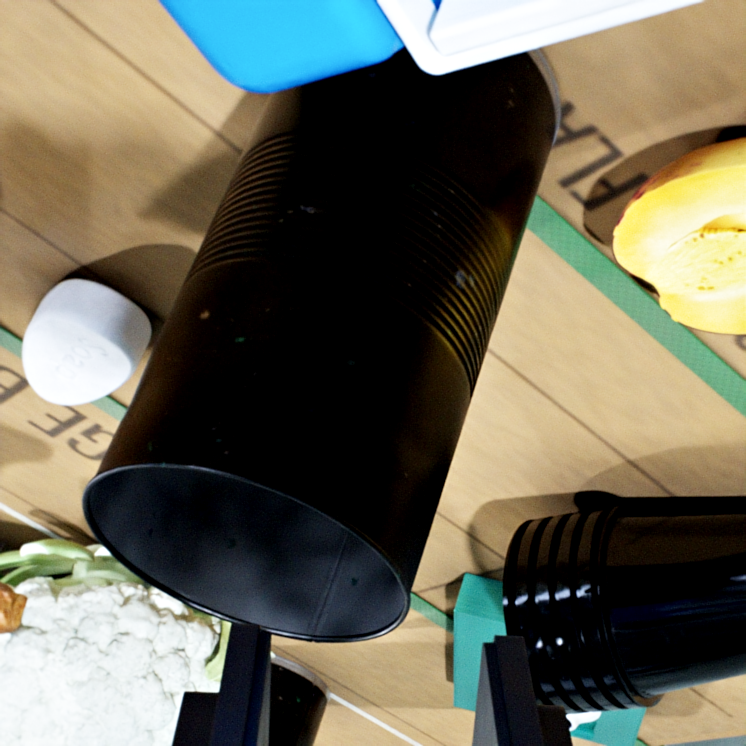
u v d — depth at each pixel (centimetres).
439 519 78.7
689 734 95.3
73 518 92.0
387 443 39.5
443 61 24.1
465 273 43.3
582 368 63.0
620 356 61.5
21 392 79.1
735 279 49.8
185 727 22.7
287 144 43.7
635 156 51.1
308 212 41.7
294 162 43.0
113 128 57.6
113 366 68.8
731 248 48.5
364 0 24.1
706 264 49.5
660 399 63.4
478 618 82.0
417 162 43.1
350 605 45.3
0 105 58.4
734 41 45.7
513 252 46.6
